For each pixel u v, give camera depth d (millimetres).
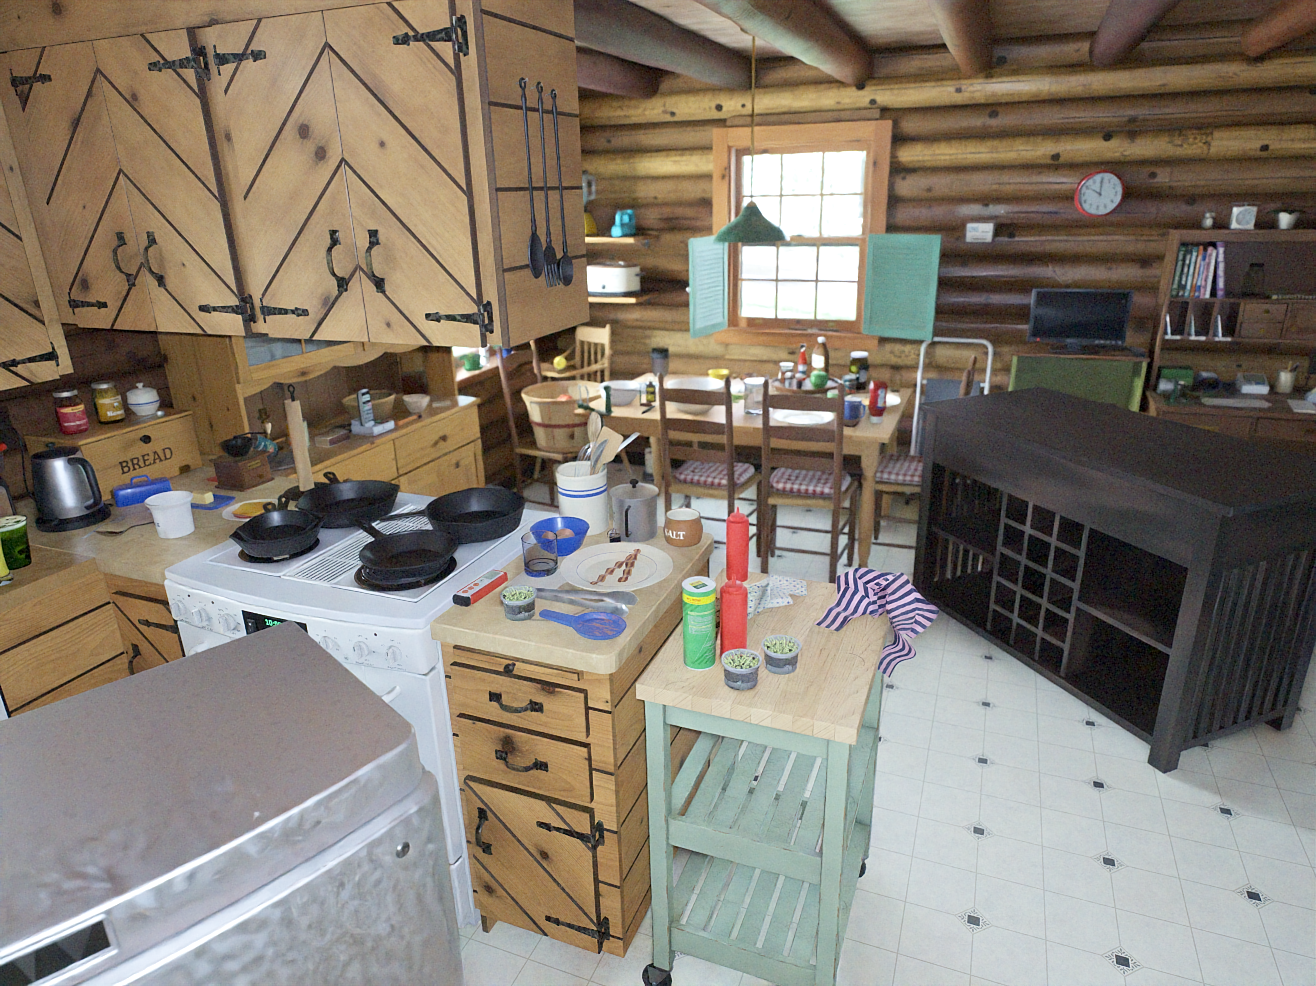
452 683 1817
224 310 2003
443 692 1870
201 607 1970
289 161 1796
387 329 1844
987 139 4289
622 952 1926
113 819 1145
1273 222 3951
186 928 1084
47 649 2089
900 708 2981
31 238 2183
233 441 2657
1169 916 2116
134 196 1995
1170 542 2473
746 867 2043
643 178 5024
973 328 4585
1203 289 3942
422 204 1708
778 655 1639
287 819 1149
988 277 4475
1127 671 2985
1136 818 2442
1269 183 3901
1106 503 2661
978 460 3167
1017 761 2694
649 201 5050
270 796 1181
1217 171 3958
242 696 1420
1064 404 3328
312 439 3379
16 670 2025
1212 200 4005
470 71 1599
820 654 1730
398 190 1718
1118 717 2743
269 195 1845
